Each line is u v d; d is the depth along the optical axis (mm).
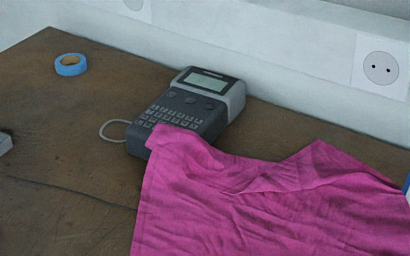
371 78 877
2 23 1471
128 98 1086
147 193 883
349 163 925
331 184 889
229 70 1130
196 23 1017
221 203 863
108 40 1284
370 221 830
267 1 936
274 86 1087
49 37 1271
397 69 847
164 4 1037
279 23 922
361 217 836
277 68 1064
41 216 858
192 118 945
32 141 994
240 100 1020
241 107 1032
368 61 866
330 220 832
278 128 1003
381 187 875
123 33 1247
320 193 874
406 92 857
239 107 1024
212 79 1023
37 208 871
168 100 990
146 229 827
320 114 1059
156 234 819
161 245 804
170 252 794
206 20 1001
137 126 936
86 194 886
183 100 989
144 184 892
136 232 823
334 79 914
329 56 900
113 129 1014
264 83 1097
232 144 973
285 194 874
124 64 1179
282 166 909
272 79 1082
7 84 1131
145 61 1186
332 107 1038
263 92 1109
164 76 1141
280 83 1076
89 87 1117
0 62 1195
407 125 973
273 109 1046
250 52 981
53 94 1102
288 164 914
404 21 870
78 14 1298
